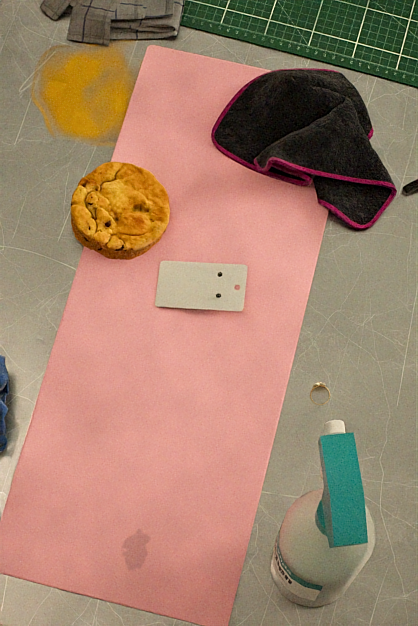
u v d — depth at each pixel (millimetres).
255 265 1371
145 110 1435
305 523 1081
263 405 1316
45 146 1420
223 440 1303
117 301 1354
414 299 1363
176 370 1328
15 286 1361
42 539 1264
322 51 1467
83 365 1328
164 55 1461
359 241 1386
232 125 1425
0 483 1286
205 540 1266
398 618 1244
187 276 1360
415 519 1279
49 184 1404
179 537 1267
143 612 1243
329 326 1351
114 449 1298
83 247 1378
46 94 1443
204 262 1371
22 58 1460
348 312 1357
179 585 1250
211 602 1245
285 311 1353
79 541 1264
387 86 1455
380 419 1316
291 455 1301
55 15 1477
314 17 1484
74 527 1269
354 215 1389
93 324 1344
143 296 1356
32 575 1251
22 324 1346
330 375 1332
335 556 1077
